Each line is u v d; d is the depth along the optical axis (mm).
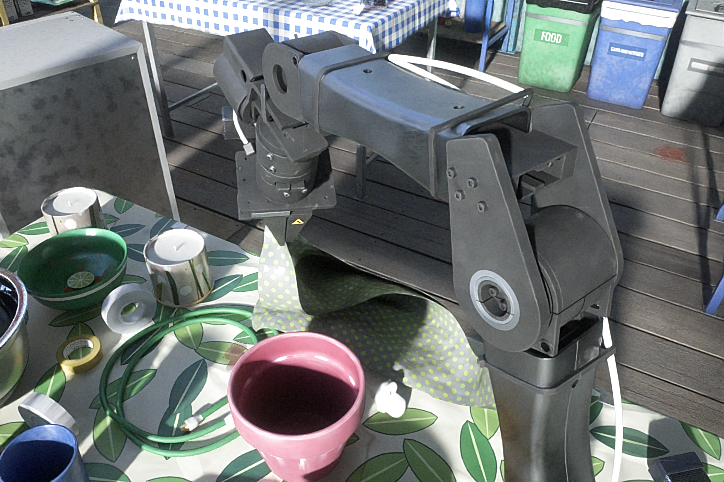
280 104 467
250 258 940
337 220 2309
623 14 2959
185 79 3484
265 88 493
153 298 799
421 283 2013
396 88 377
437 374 742
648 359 1738
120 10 2453
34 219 1444
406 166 355
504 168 283
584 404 372
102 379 727
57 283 862
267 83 472
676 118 3136
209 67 3653
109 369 744
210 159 2694
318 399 676
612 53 3109
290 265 686
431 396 723
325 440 542
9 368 652
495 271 308
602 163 2711
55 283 860
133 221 1020
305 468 588
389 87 378
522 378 341
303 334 635
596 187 320
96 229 884
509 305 309
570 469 383
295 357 651
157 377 741
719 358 1746
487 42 3476
